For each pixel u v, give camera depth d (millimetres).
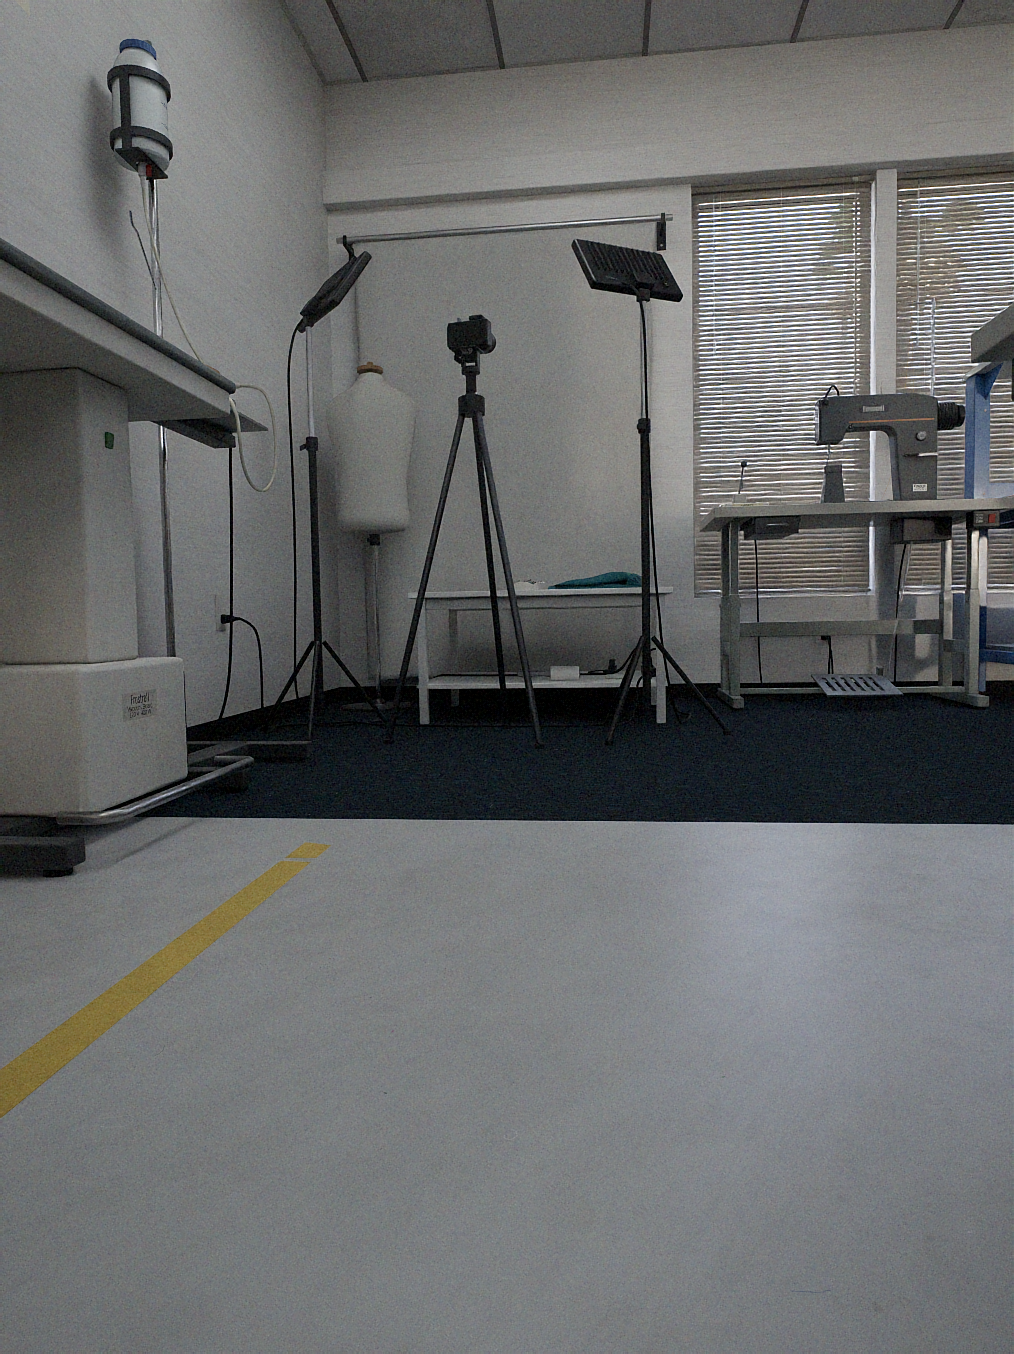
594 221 3689
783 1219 532
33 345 1389
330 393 3955
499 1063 726
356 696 4056
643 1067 715
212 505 2761
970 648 3278
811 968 908
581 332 3736
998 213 3654
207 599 2720
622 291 2627
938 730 2682
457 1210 546
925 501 3152
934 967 904
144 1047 764
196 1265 503
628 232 3688
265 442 3196
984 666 3623
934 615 3743
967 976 880
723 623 3633
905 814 1586
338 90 3902
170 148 2156
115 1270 500
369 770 2157
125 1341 450
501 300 3767
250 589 3048
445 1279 489
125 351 1471
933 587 3767
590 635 3807
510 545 3827
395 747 2538
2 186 1811
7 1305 475
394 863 1329
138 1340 451
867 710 3259
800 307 3768
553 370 3757
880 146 3589
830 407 3352
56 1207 555
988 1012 801
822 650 3805
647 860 1320
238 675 2941
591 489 3766
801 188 3744
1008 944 962
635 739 2611
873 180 3692
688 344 3793
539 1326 455
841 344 3758
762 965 918
